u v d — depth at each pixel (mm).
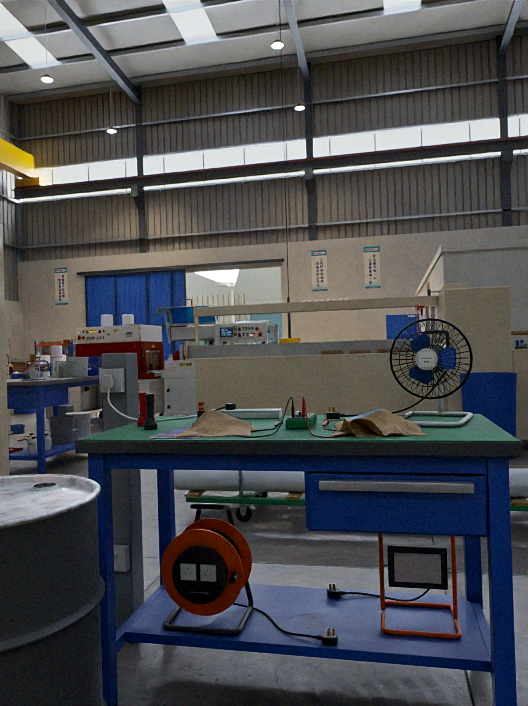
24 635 1060
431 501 1447
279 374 6124
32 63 18576
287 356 6105
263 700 1687
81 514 1183
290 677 1802
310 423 1698
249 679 1798
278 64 18818
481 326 5649
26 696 1062
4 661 1041
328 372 6011
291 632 1708
